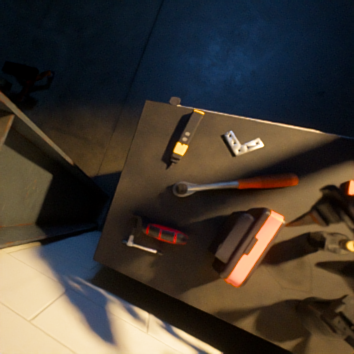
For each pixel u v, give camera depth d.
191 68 1.639
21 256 0.714
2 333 0.383
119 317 0.576
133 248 0.618
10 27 2.230
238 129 0.592
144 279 0.597
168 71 1.685
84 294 0.625
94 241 1.278
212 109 1.550
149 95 1.697
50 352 0.382
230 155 0.587
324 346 0.475
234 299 0.533
